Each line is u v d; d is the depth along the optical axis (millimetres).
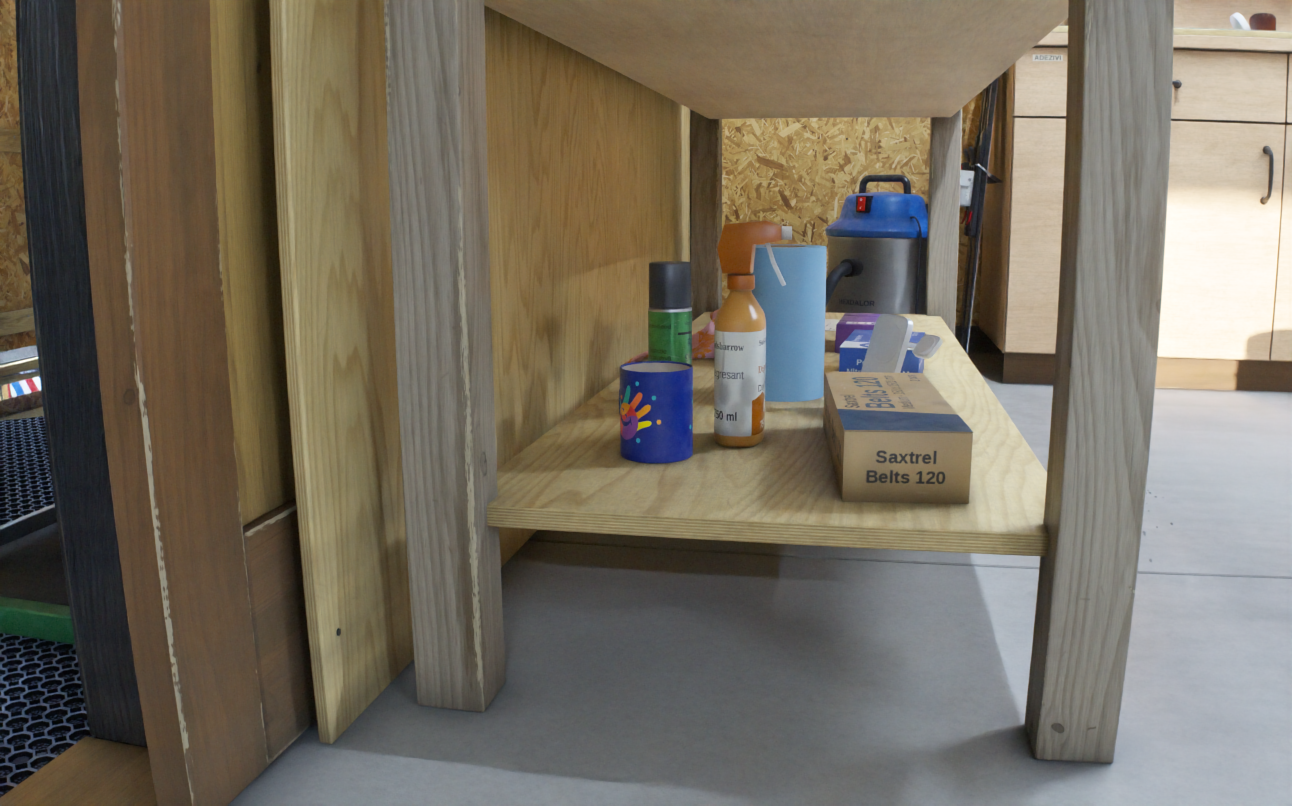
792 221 3290
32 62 800
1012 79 2542
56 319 840
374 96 966
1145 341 797
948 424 985
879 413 1038
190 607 754
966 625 1176
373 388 991
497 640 1020
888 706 990
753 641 1146
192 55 729
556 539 1499
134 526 718
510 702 1008
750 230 1171
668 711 989
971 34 1162
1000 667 1066
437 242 904
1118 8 754
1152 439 2064
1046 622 868
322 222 881
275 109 816
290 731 900
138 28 667
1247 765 849
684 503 981
